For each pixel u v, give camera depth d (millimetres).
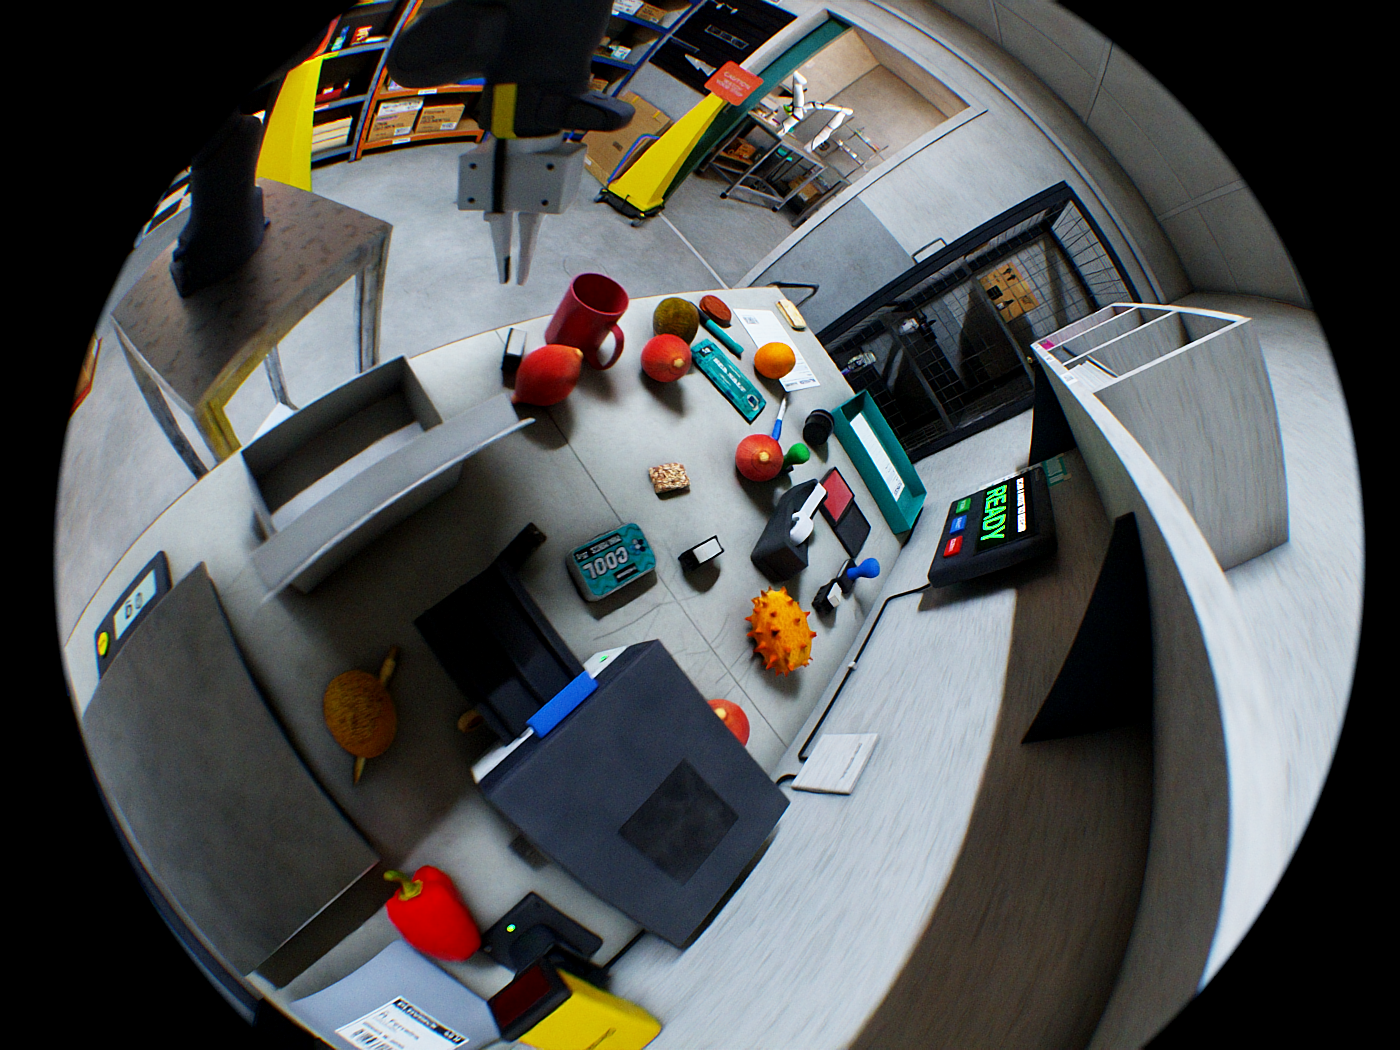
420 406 343
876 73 2260
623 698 297
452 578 362
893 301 1589
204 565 166
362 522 170
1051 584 447
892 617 680
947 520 691
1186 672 81
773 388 767
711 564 558
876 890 269
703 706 335
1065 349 455
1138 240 773
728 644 538
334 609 280
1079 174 778
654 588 498
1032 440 738
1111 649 210
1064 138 680
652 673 317
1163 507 106
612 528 486
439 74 97
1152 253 752
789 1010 189
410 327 1179
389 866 232
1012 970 122
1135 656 196
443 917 201
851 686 587
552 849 229
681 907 263
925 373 1401
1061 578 439
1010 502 571
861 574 682
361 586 302
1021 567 529
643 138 1859
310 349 902
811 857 349
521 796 231
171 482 479
